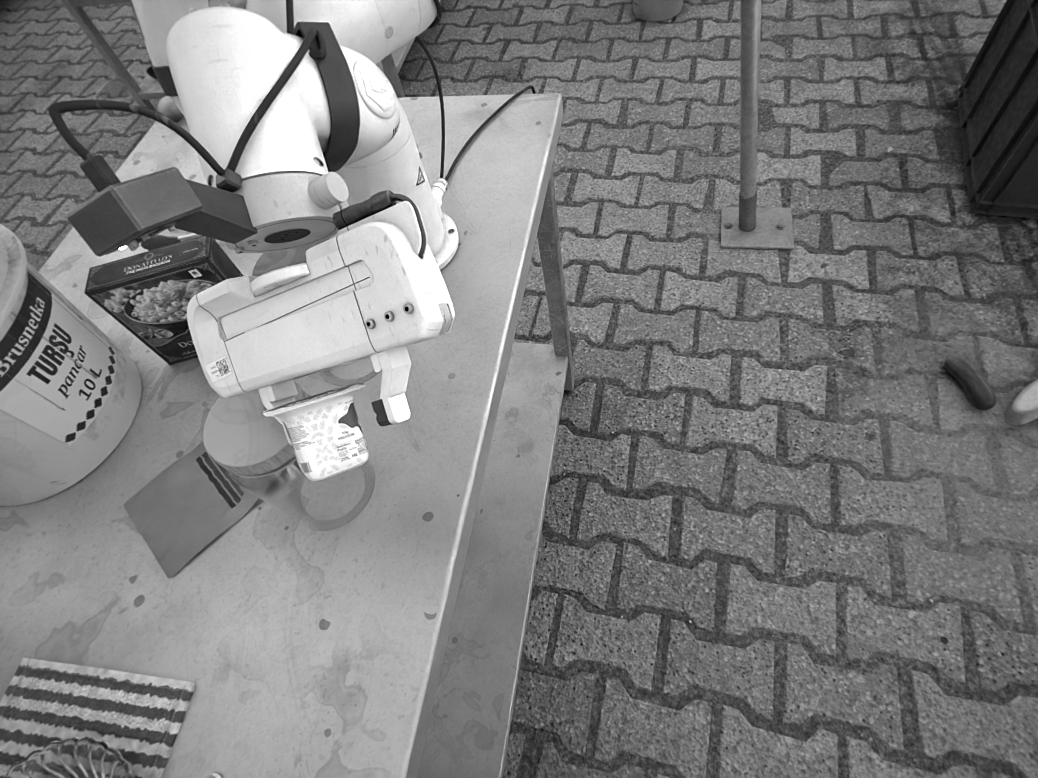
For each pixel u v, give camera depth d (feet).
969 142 5.674
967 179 5.570
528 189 2.476
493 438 4.186
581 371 5.088
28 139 8.502
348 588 1.680
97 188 0.942
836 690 3.604
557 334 4.245
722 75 7.029
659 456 4.574
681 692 3.716
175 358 2.205
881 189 5.718
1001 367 4.572
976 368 4.599
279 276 1.148
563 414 4.887
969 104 5.948
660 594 4.039
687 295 5.362
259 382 1.291
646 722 3.654
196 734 1.532
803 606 3.878
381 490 1.830
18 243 1.735
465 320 2.145
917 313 4.937
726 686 3.697
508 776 3.605
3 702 1.631
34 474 1.869
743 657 3.769
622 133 6.711
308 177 1.159
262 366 1.273
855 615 3.807
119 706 1.583
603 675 3.832
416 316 1.074
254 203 1.113
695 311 5.267
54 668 1.662
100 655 1.677
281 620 1.659
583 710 3.736
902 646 3.679
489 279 2.236
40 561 1.864
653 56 7.430
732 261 5.501
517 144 2.647
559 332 4.219
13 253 1.705
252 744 1.501
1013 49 5.206
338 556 1.735
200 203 0.990
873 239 5.411
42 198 7.659
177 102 1.335
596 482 4.543
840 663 3.683
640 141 6.594
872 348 4.816
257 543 1.793
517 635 3.468
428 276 1.109
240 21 1.100
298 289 1.194
